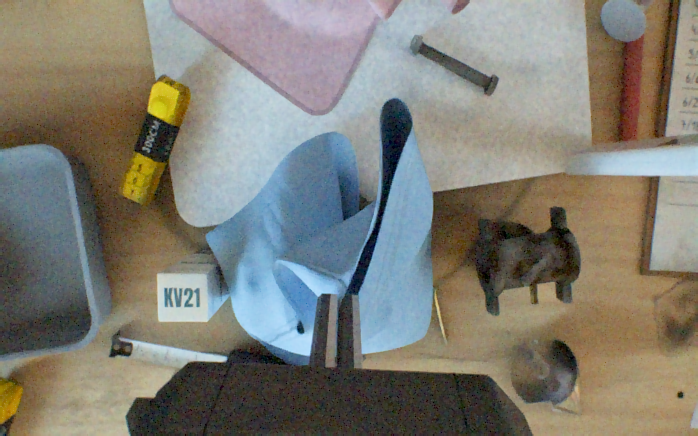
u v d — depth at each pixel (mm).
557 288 329
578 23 354
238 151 353
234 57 344
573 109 360
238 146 353
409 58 351
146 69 349
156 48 343
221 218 358
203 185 355
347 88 352
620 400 393
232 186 356
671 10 358
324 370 118
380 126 248
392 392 112
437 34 350
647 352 390
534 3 351
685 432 399
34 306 362
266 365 118
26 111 348
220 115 350
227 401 107
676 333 389
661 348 390
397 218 231
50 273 360
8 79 345
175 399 107
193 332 372
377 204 214
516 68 355
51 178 352
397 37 349
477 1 349
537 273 296
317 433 100
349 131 355
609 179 372
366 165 359
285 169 306
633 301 384
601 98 365
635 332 387
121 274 364
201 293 273
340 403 108
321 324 158
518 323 382
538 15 352
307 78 348
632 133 362
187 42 343
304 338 244
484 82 344
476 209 371
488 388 115
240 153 354
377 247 211
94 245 342
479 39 352
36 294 361
